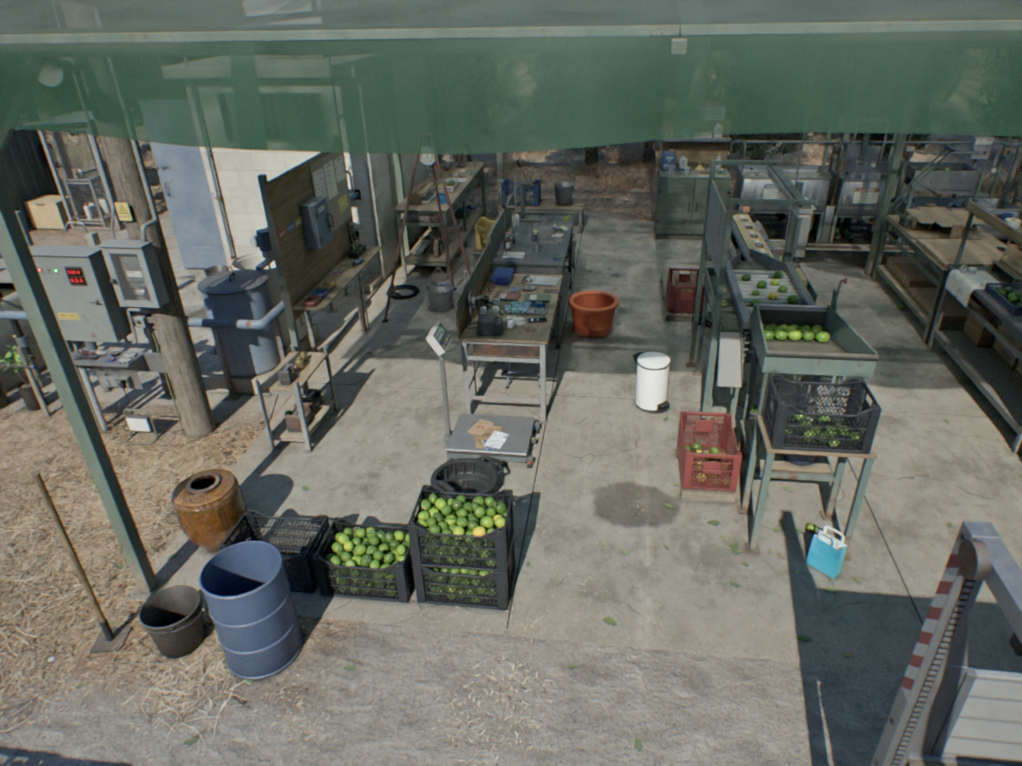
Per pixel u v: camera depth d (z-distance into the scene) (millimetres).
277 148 2466
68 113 2524
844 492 4838
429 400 6022
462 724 3372
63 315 5012
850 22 2101
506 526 3821
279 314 5929
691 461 4644
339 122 2417
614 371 6408
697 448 5092
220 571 3619
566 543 4450
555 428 5605
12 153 10331
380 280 8393
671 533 4512
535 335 5387
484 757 3223
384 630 3876
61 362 3382
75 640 3853
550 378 6317
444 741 3298
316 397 5703
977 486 4867
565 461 5215
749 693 3488
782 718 3368
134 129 2488
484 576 3866
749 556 4319
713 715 3388
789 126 2223
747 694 3484
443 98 2323
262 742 3311
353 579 4061
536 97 2271
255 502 4867
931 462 5117
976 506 4684
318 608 4022
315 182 5816
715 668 3619
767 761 3185
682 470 4790
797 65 2152
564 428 5602
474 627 3882
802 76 2161
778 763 3176
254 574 3755
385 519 4685
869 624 3847
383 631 3870
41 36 2423
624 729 3332
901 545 4376
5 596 4147
